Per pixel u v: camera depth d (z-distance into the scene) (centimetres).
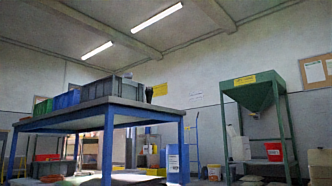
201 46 435.4
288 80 318.6
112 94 134.6
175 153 330.9
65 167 237.2
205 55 424.9
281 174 302.5
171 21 382.0
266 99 288.7
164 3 333.9
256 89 282.4
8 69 421.5
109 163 118.9
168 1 329.6
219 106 384.7
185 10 352.2
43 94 464.0
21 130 222.0
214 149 376.0
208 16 369.8
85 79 549.2
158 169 362.9
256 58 356.3
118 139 523.5
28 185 185.1
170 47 481.0
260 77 275.8
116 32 404.1
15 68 431.1
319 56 297.3
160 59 506.4
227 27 376.5
